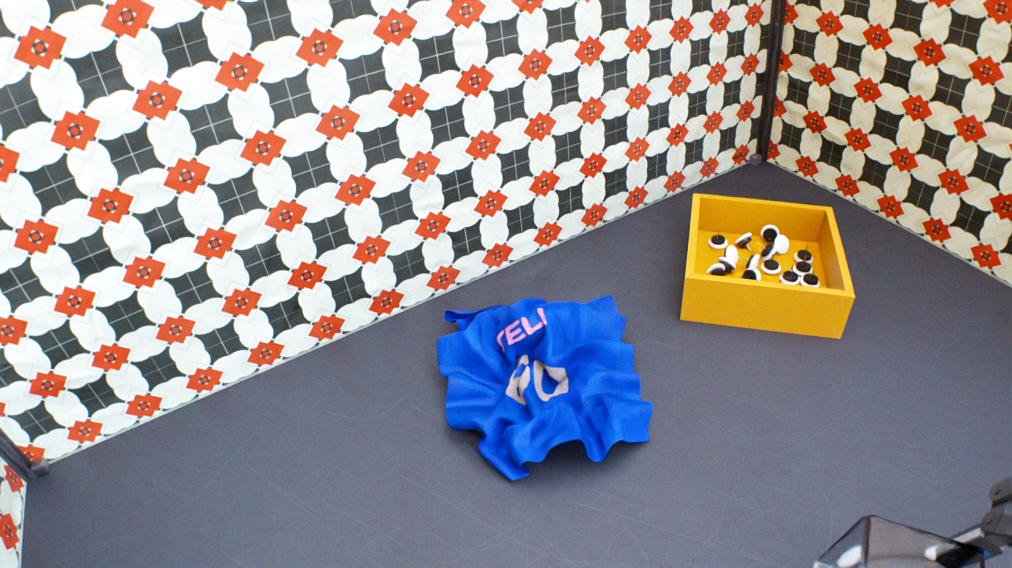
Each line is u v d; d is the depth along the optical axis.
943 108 0.749
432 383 0.736
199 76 0.559
